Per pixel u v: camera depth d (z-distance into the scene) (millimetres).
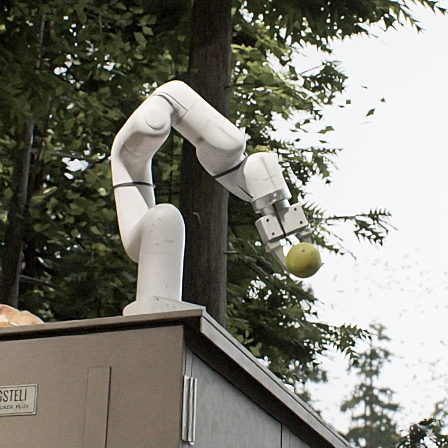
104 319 1732
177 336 1695
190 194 10727
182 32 12440
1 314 1916
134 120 2040
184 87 2104
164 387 1666
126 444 1646
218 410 1806
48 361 1745
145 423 1651
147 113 2040
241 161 2198
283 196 2118
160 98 2074
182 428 1637
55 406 1708
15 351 1771
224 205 10811
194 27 11618
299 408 2147
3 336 1789
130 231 2057
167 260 1943
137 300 1879
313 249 2081
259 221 2119
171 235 1965
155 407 1657
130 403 1672
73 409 1697
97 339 1735
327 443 2468
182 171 10949
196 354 1743
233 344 1814
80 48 9921
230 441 1844
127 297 8598
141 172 2133
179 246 1972
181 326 1700
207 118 2100
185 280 10338
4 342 1785
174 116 2089
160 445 1629
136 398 1672
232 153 2106
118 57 10085
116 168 2127
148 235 1963
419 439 9338
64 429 1687
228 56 11543
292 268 2075
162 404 1655
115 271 8497
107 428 1666
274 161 2135
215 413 1791
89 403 1687
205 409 1749
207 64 11337
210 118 2102
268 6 13005
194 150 10927
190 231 10551
